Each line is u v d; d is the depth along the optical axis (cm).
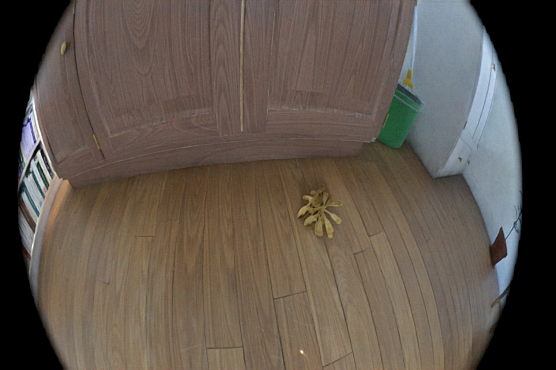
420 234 41.2
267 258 35.8
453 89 35.2
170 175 47.1
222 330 25.8
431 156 62.7
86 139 25.6
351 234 40.7
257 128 41.7
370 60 31.7
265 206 43.9
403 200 50.1
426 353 17.1
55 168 20.7
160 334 22.2
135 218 36.6
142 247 32.4
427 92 56.1
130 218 36.2
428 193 55.0
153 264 30.7
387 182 54.9
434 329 20.6
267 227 40.3
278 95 37.2
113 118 27.3
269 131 43.0
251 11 22.8
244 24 24.5
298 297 31.1
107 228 32.4
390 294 30.4
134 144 34.7
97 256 26.4
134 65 22.2
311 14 24.3
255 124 40.9
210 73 30.4
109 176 41.6
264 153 52.6
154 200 41.0
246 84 33.5
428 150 64.5
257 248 36.9
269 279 33.0
